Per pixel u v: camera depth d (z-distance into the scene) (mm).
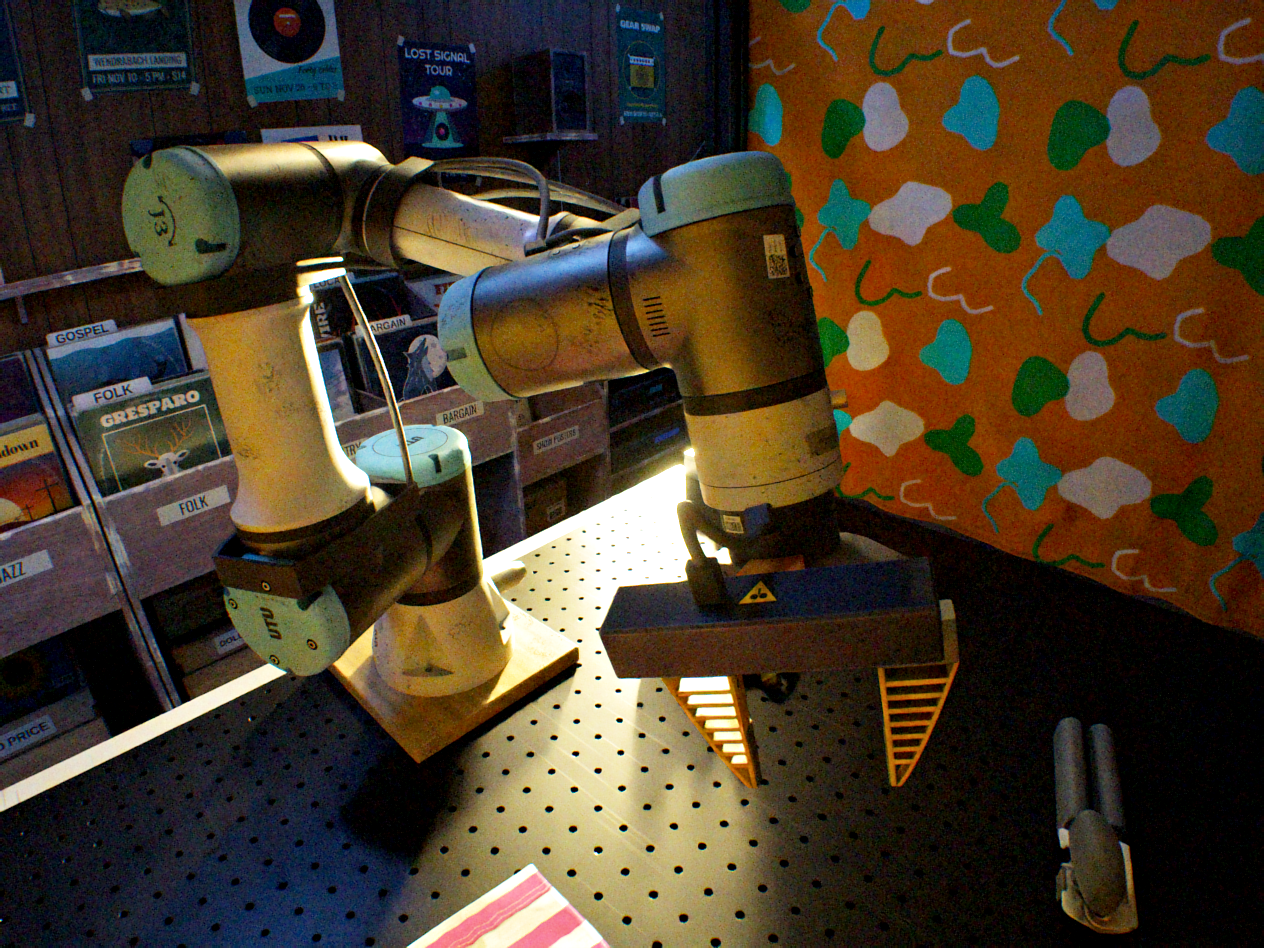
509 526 2133
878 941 376
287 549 398
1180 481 623
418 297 2076
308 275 381
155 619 1588
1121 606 667
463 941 384
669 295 264
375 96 1977
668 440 2775
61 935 361
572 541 833
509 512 2106
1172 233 562
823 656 237
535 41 2336
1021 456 736
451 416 1785
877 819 460
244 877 418
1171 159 541
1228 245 526
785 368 263
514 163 402
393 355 1818
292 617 401
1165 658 586
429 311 2058
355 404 1777
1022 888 396
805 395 269
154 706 1630
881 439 864
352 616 420
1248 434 564
